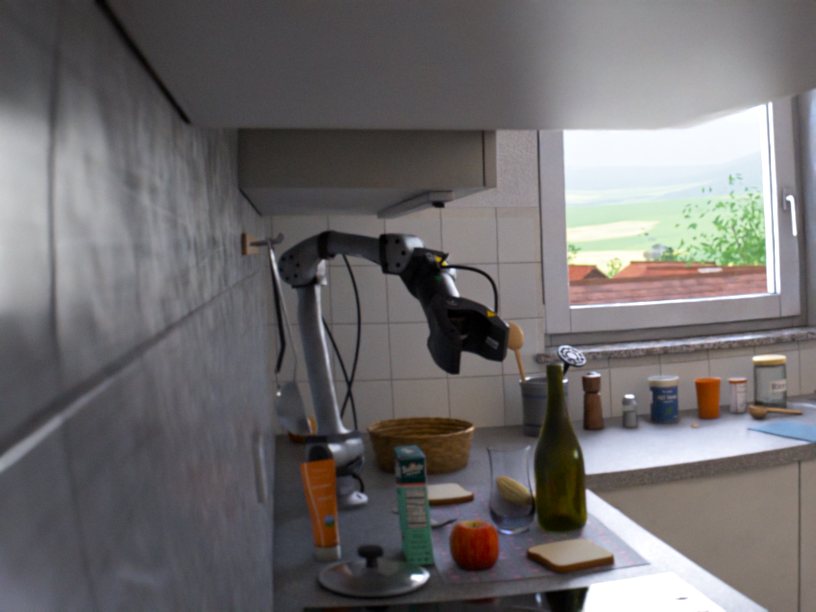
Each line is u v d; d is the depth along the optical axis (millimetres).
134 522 275
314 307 1658
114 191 300
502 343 1444
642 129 658
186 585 368
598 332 2723
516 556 1336
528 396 2308
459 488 1711
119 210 310
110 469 251
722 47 388
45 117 203
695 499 1989
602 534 1452
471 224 2487
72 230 232
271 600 1047
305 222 2330
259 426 1361
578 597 1147
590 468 1941
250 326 1325
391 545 1372
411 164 1200
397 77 425
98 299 263
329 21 314
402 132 1201
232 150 1016
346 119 553
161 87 457
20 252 177
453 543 1270
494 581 1220
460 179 1221
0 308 158
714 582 1201
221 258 816
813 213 2959
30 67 188
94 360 249
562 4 309
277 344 2262
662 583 1195
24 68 182
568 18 329
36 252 191
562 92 487
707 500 1999
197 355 556
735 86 488
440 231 2455
